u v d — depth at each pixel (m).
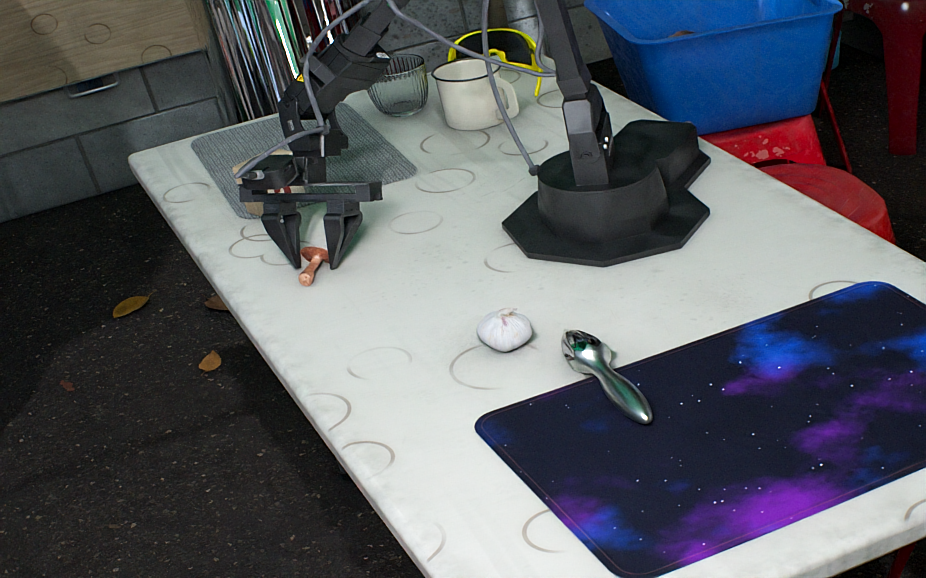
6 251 3.259
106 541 2.212
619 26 2.214
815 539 1.025
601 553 1.048
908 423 1.128
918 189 2.864
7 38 3.048
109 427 2.515
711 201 1.535
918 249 2.648
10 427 2.562
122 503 2.300
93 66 3.159
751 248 1.430
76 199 3.451
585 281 1.421
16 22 3.036
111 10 3.102
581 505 1.103
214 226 1.666
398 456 1.203
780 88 2.257
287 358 1.373
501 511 1.115
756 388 1.208
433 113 1.878
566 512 1.098
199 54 3.351
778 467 1.106
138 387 2.624
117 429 2.505
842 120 3.220
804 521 1.045
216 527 2.208
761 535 1.038
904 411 1.143
